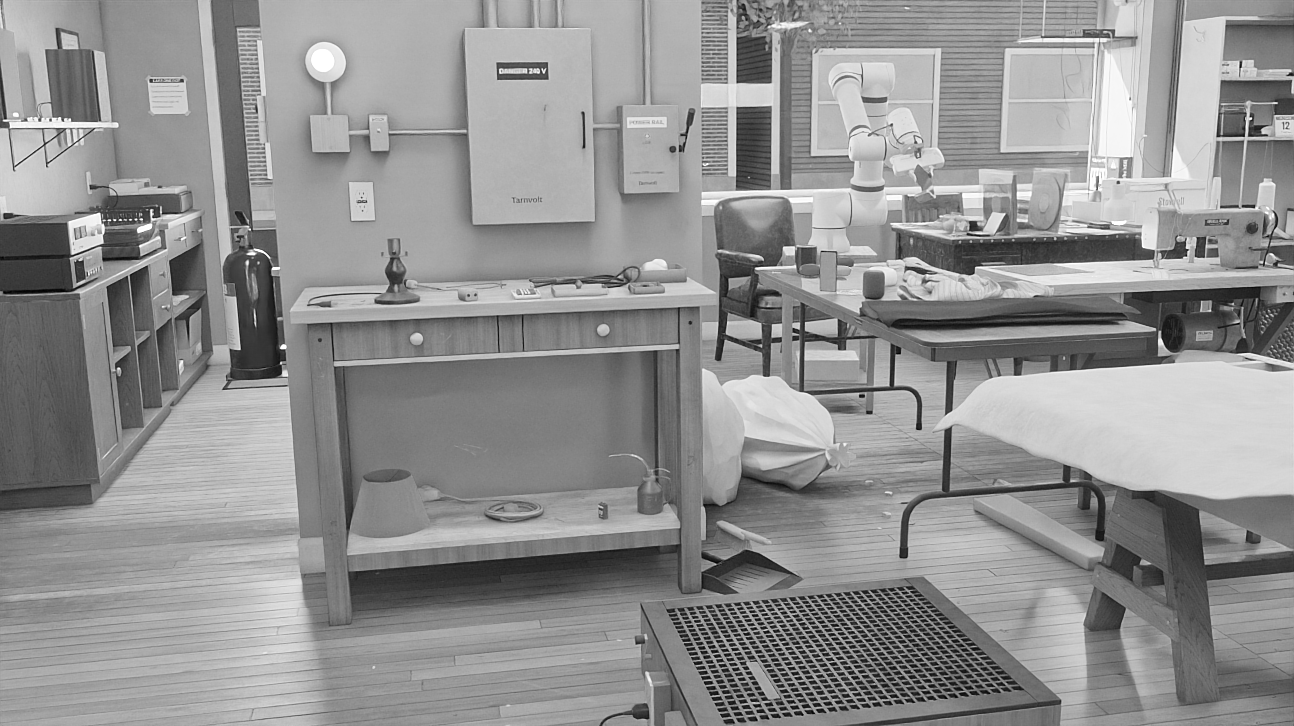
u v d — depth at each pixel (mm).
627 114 3442
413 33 3372
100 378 4357
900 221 7487
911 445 4944
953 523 3985
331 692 2852
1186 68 7417
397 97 3398
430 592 3454
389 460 3603
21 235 4073
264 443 5104
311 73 3294
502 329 3163
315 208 3413
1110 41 7847
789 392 4488
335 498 3159
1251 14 7690
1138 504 2871
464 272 3535
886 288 4412
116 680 2928
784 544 3809
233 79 6535
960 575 3532
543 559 3704
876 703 2389
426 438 3612
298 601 3401
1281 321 4723
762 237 6596
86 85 5146
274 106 3336
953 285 3954
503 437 3660
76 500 4291
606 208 3583
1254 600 3322
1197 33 7296
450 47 3400
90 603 3405
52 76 5113
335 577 3202
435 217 3487
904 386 5124
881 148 4768
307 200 3405
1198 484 2284
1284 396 2937
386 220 3460
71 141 5685
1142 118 7674
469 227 3512
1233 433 2545
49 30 5431
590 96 3393
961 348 3393
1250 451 2368
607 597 3401
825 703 2393
